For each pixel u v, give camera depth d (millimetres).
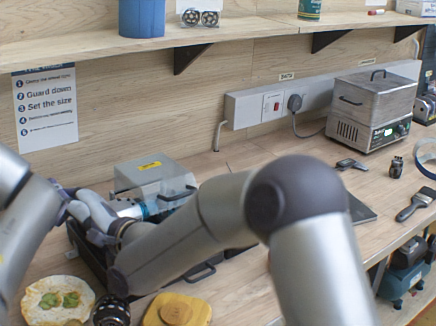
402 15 1616
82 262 872
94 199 730
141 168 897
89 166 1121
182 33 998
